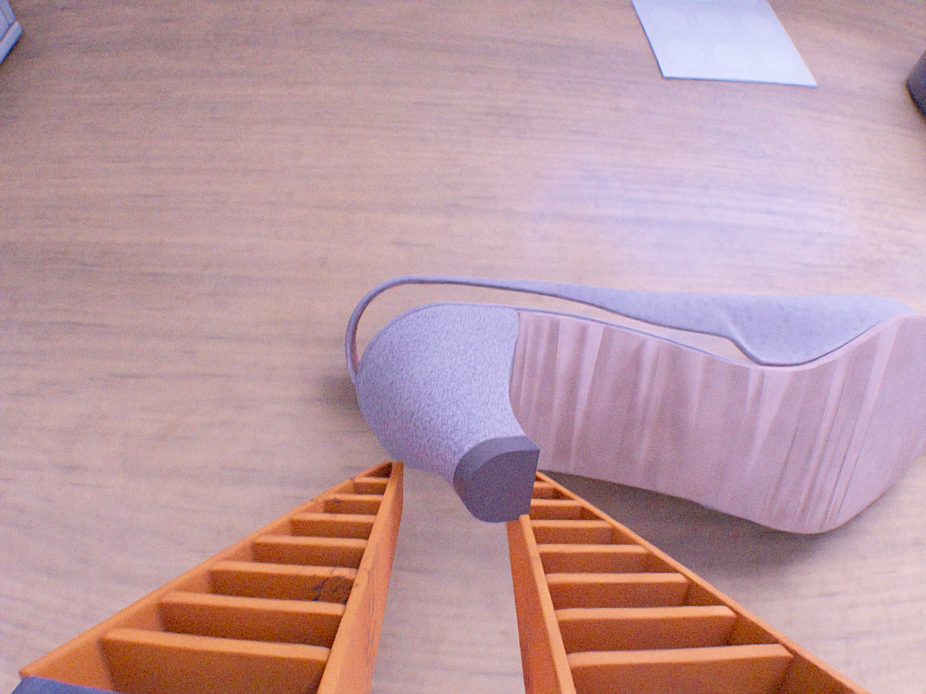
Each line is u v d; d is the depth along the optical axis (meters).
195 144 0.236
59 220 0.215
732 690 0.067
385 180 0.234
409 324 0.139
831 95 0.286
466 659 0.162
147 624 0.071
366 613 0.081
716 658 0.066
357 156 0.239
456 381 0.123
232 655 0.064
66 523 0.167
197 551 0.168
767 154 0.260
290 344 0.200
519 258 0.223
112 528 0.168
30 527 0.165
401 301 0.210
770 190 0.250
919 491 0.194
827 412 0.149
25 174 0.223
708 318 0.157
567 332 0.151
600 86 0.270
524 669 0.089
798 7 0.322
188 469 0.178
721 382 0.149
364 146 0.241
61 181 0.223
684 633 0.076
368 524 0.102
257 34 0.269
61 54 0.257
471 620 0.166
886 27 0.328
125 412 0.184
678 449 0.156
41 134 0.234
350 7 0.282
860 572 0.180
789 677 0.067
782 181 0.254
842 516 0.167
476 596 0.170
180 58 0.259
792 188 0.252
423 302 0.211
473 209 0.231
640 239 0.232
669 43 0.288
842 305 0.153
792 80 0.286
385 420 0.130
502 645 0.164
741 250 0.234
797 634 0.170
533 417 0.158
